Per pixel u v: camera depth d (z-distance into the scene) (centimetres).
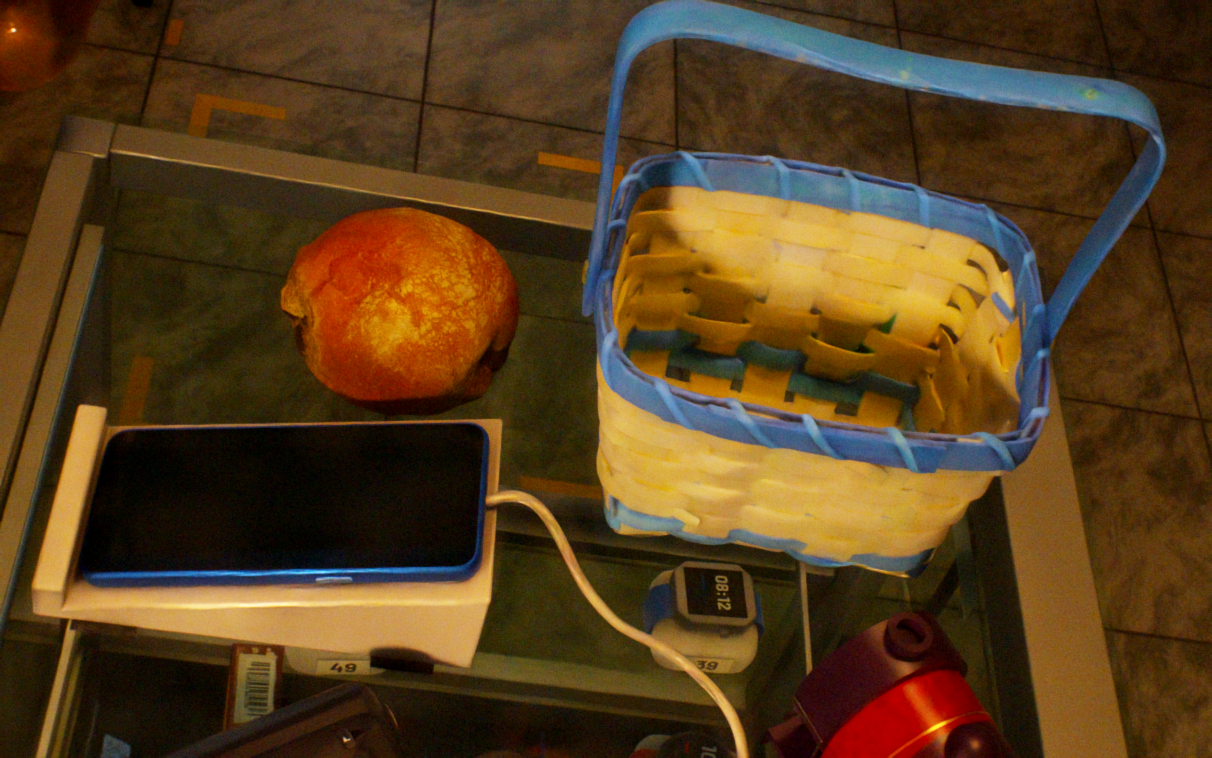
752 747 126.4
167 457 73.4
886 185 80.2
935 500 73.0
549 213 91.6
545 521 72.5
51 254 82.9
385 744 65.9
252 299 208.1
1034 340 74.6
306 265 79.3
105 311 96.0
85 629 70.3
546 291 218.9
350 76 235.4
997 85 66.4
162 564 70.0
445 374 78.2
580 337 215.3
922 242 81.2
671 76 249.5
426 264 77.8
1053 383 91.8
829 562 77.4
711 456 71.6
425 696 123.3
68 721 114.1
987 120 258.5
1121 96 67.0
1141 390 230.5
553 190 230.2
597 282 73.1
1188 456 224.8
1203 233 253.0
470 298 78.4
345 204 90.4
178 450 73.6
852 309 82.5
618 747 124.1
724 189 79.7
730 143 243.3
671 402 68.7
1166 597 209.6
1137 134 264.1
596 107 242.0
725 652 101.4
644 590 194.4
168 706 118.7
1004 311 78.3
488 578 70.0
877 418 85.6
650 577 195.6
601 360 70.0
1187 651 205.3
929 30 269.1
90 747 115.8
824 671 66.9
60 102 221.1
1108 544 212.8
